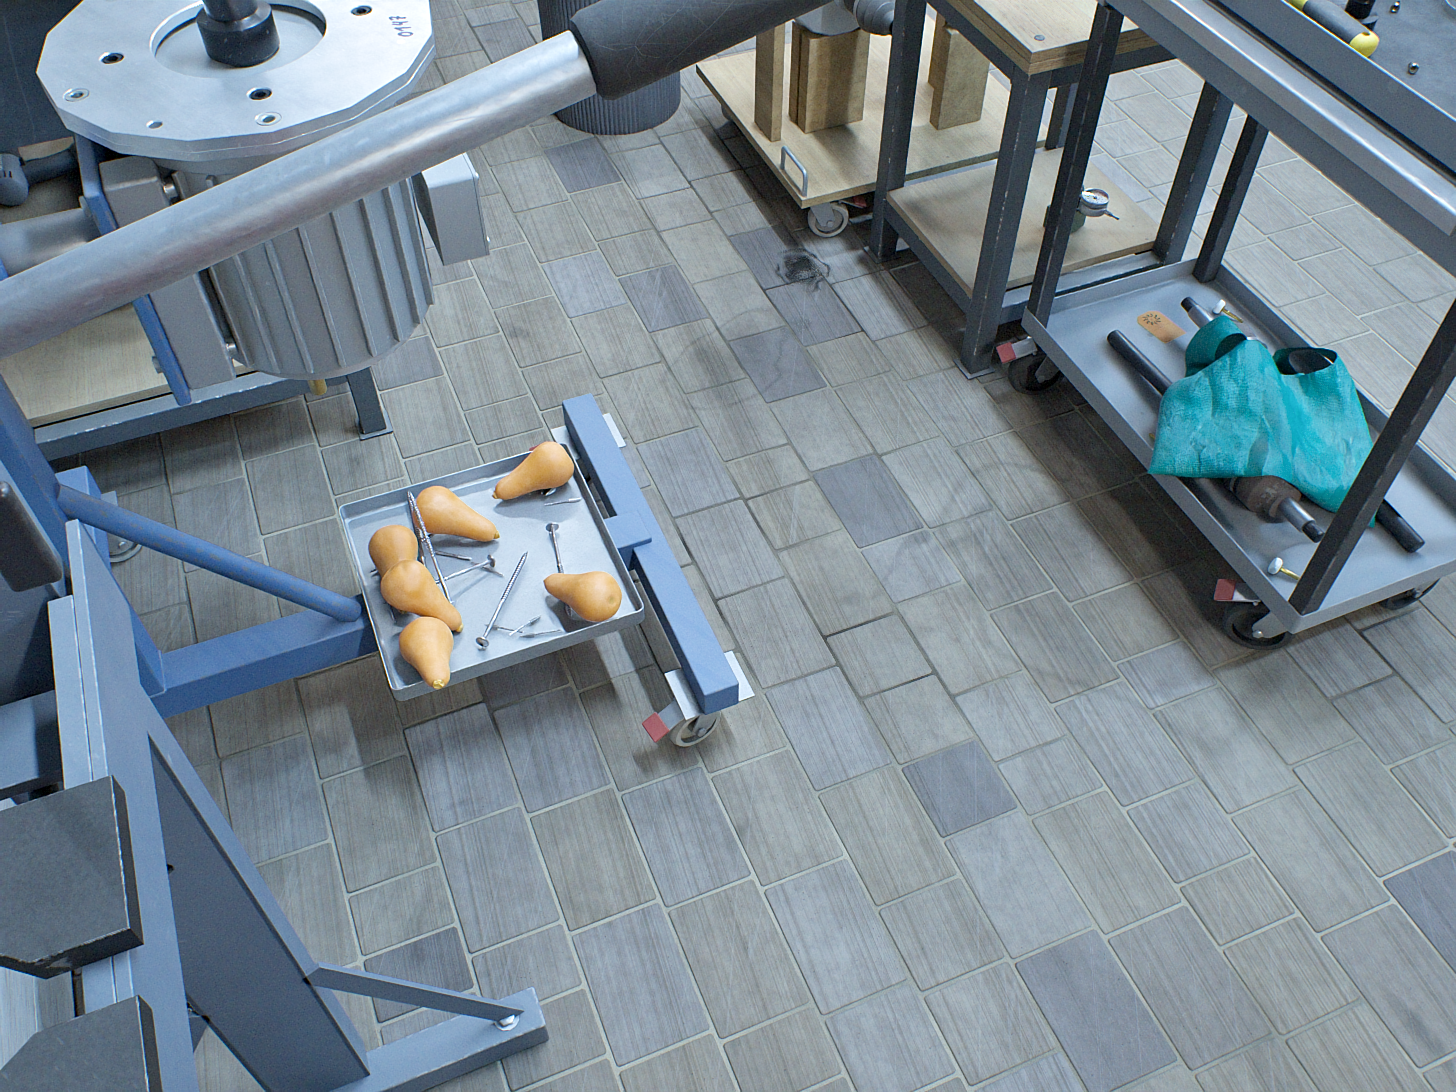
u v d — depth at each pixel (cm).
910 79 219.4
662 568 177.3
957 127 254.9
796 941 158.8
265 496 207.7
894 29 214.4
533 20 309.5
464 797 171.9
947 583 195.8
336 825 169.3
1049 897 162.6
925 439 216.1
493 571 174.7
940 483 209.4
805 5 35.5
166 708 165.9
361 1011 153.3
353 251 119.1
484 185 264.5
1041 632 189.7
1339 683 183.8
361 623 170.0
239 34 108.8
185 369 121.6
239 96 105.1
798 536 202.1
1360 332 233.9
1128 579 196.2
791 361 228.9
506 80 34.3
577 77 34.7
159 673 163.0
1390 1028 151.8
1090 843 167.5
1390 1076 148.2
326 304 120.3
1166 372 207.3
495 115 34.5
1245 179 206.4
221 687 167.1
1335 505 182.9
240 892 106.8
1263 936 159.1
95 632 74.5
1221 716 180.1
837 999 154.1
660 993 154.7
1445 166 130.0
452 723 179.5
